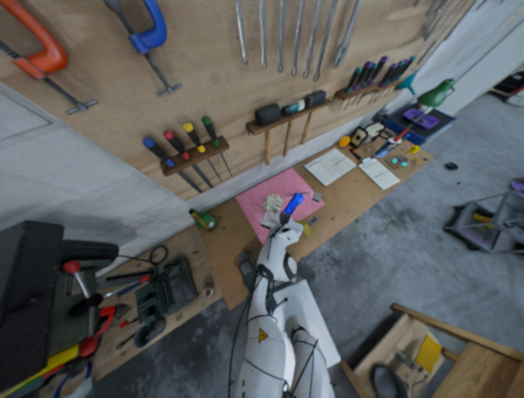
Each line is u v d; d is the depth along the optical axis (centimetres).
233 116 44.9
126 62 24.3
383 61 55.1
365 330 125.1
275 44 34.6
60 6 17.5
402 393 92.6
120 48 22.7
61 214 42.4
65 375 62.9
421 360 102.3
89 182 39.7
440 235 163.8
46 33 17.0
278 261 39.7
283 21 29.5
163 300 58.8
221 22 26.6
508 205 132.4
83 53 21.2
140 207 58.7
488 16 86.1
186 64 28.9
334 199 93.8
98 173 39.2
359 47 48.9
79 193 40.6
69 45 20.0
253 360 26.7
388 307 132.6
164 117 34.5
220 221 88.7
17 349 23.2
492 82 154.9
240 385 25.0
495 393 59.0
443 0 51.4
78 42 20.2
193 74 30.8
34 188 33.6
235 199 96.1
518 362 62.2
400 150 114.5
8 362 21.9
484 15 82.5
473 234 149.0
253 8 27.3
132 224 64.2
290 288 84.2
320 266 152.6
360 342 121.2
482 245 143.2
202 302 76.1
